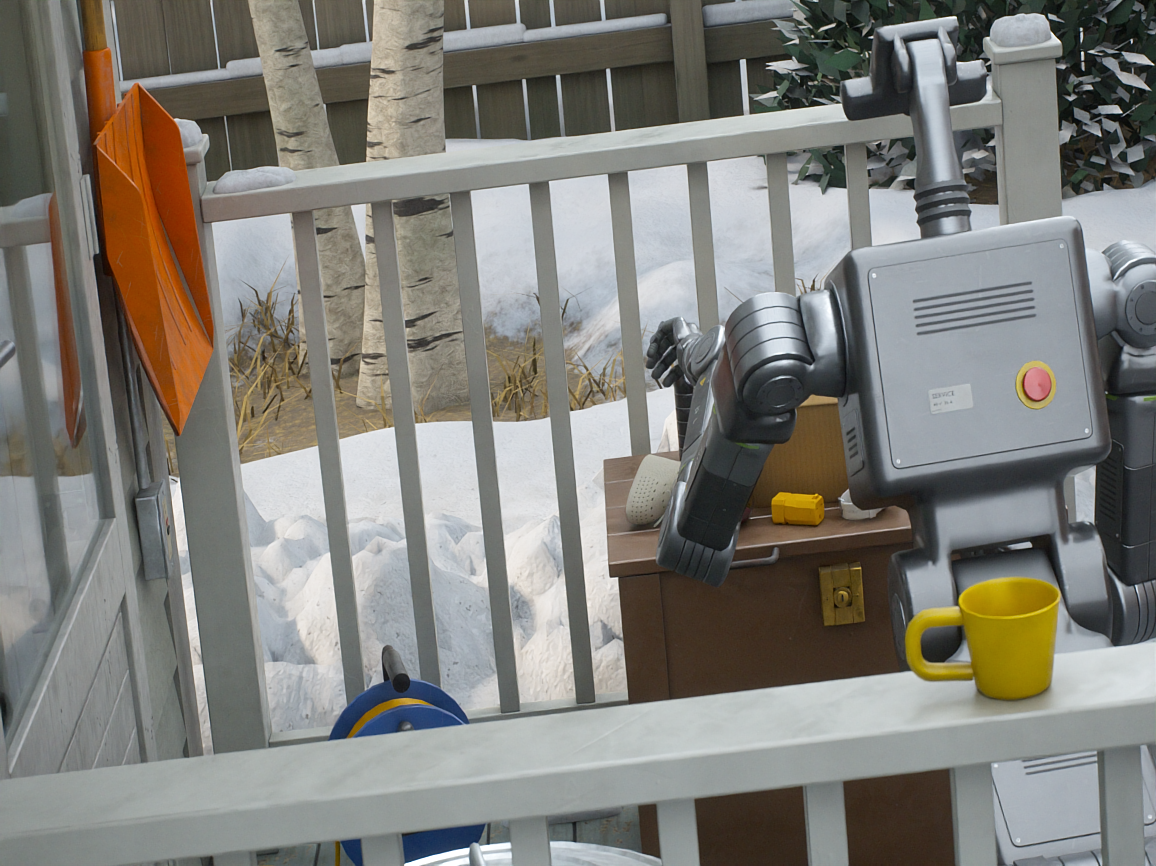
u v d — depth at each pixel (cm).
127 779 239.3
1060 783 306.9
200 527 452.3
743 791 231.8
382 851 236.8
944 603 323.5
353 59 828.4
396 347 448.5
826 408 414.0
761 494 418.2
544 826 236.5
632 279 446.3
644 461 419.3
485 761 234.1
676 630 409.4
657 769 231.2
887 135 437.3
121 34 830.4
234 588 454.8
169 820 231.8
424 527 455.8
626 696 463.6
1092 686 233.6
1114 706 230.3
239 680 458.5
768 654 410.4
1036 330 326.1
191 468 450.0
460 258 445.3
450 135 838.2
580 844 291.7
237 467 455.0
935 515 325.4
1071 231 327.7
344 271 700.1
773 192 443.2
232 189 439.3
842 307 329.4
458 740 238.6
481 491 454.3
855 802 415.9
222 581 454.5
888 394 324.0
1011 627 230.2
